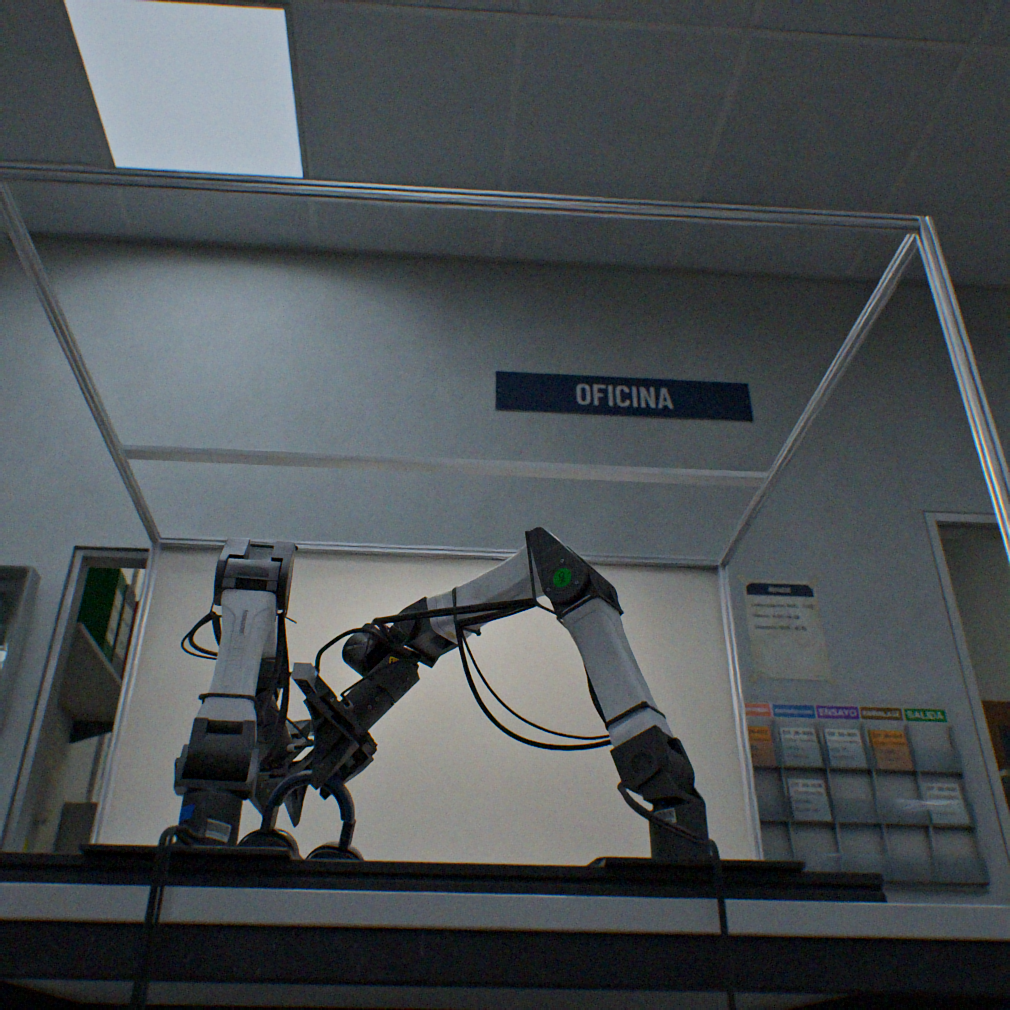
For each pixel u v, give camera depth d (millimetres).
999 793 2578
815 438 3119
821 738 2601
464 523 2884
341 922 934
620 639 1224
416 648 1405
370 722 1379
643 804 2122
